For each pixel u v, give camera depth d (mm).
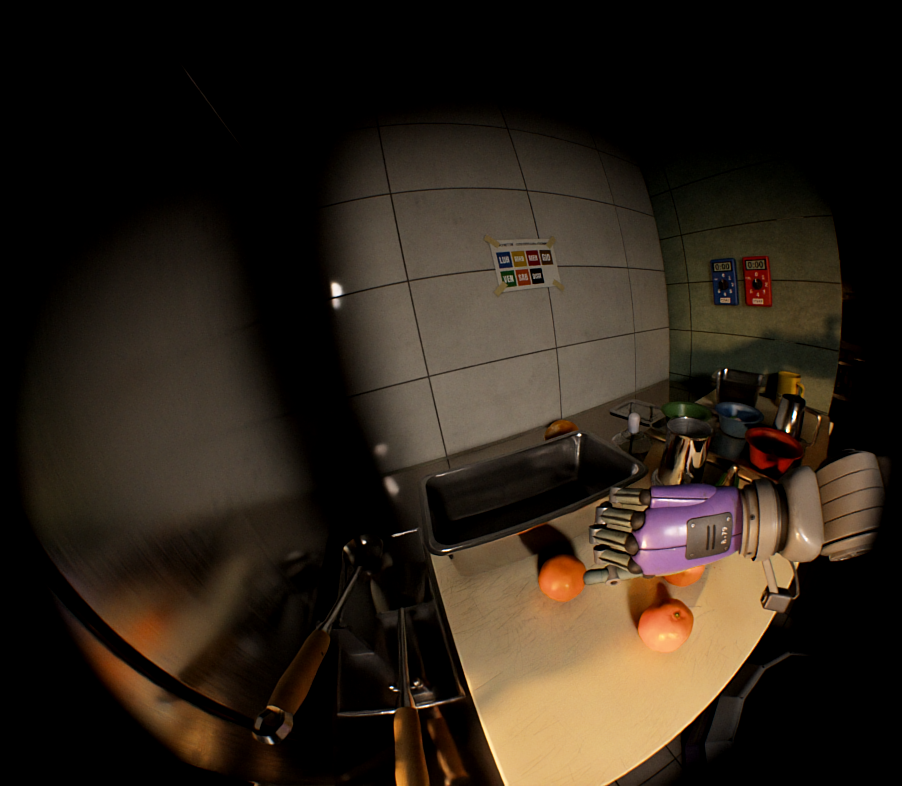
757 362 484
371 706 153
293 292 507
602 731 82
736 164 263
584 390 784
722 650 90
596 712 102
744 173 258
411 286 577
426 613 280
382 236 525
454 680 183
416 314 598
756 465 270
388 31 264
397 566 368
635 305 759
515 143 514
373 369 606
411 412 658
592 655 160
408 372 630
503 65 396
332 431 618
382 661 212
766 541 73
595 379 786
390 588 325
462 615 249
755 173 222
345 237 504
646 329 801
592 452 405
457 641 216
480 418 712
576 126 521
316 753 86
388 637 246
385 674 195
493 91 437
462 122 464
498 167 530
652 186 618
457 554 271
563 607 228
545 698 132
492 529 385
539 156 540
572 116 505
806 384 309
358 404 619
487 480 416
